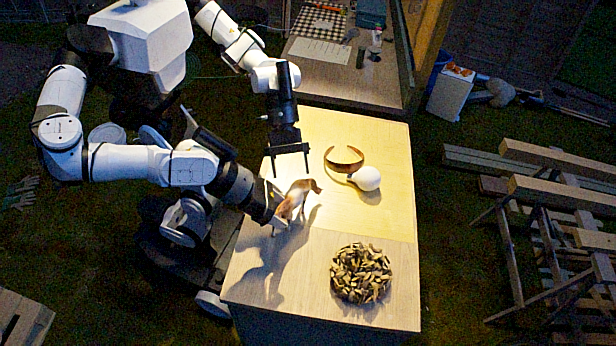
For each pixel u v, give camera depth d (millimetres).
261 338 1055
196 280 1530
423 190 2245
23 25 3701
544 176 2286
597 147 2847
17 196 1883
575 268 1824
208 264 1592
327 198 1021
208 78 2904
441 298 1729
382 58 1642
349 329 838
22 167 2079
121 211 1933
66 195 1956
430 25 1097
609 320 1604
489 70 3569
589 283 1197
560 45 3261
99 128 2065
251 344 1153
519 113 3037
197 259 1603
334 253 900
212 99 2723
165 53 826
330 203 1010
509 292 1764
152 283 1661
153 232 1654
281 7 3405
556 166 1433
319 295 818
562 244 1997
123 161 559
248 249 887
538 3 2988
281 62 787
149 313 1553
